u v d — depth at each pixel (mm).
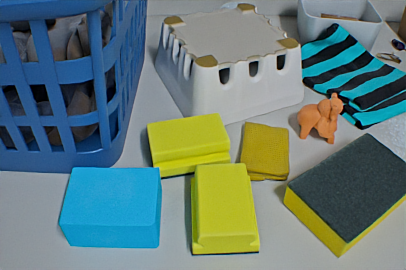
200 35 550
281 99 557
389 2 762
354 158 446
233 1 770
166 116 558
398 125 545
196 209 400
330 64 647
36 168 465
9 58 324
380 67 636
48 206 440
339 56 662
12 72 337
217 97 511
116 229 375
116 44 368
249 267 387
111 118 549
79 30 424
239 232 371
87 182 408
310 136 528
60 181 469
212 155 476
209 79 490
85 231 378
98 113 394
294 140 522
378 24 629
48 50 318
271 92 545
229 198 401
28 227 417
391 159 444
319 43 658
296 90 561
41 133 409
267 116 558
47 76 342
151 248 403
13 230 413
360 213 389
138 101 582
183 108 549
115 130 531
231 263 391
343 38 634
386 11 778
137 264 389
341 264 386
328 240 394
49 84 350
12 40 308
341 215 388
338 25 626
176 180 472
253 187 464
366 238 408
